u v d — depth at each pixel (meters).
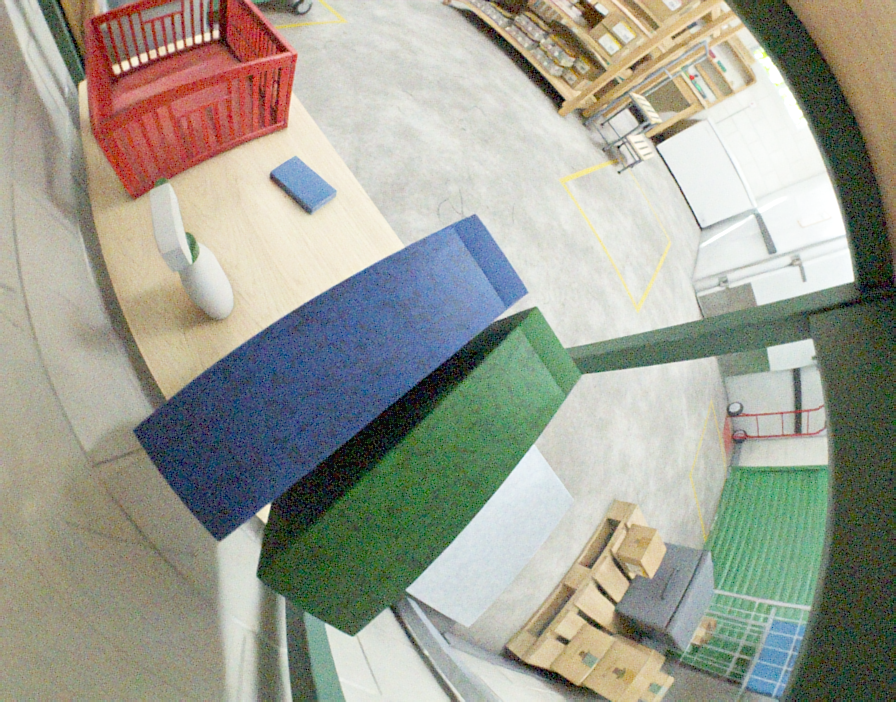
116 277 0.286
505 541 0.747
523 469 0.820
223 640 0.130
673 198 2.525
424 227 0.898
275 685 0.122
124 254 0.296
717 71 1.846
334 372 0.144
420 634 0.465
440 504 0.158
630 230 1.651
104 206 0.266
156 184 0.174
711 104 2.172
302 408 0.133
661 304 1.685
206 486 0.100
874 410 0.064
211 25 0.311
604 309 1.303
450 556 0.660
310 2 0.710
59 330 0.153
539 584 0.873
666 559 0.949
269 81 0.332
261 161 0.448
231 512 0.103
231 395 0.116
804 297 0.167
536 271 1.110
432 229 0.912
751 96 1.747
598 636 0.702
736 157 2.403
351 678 0.210
